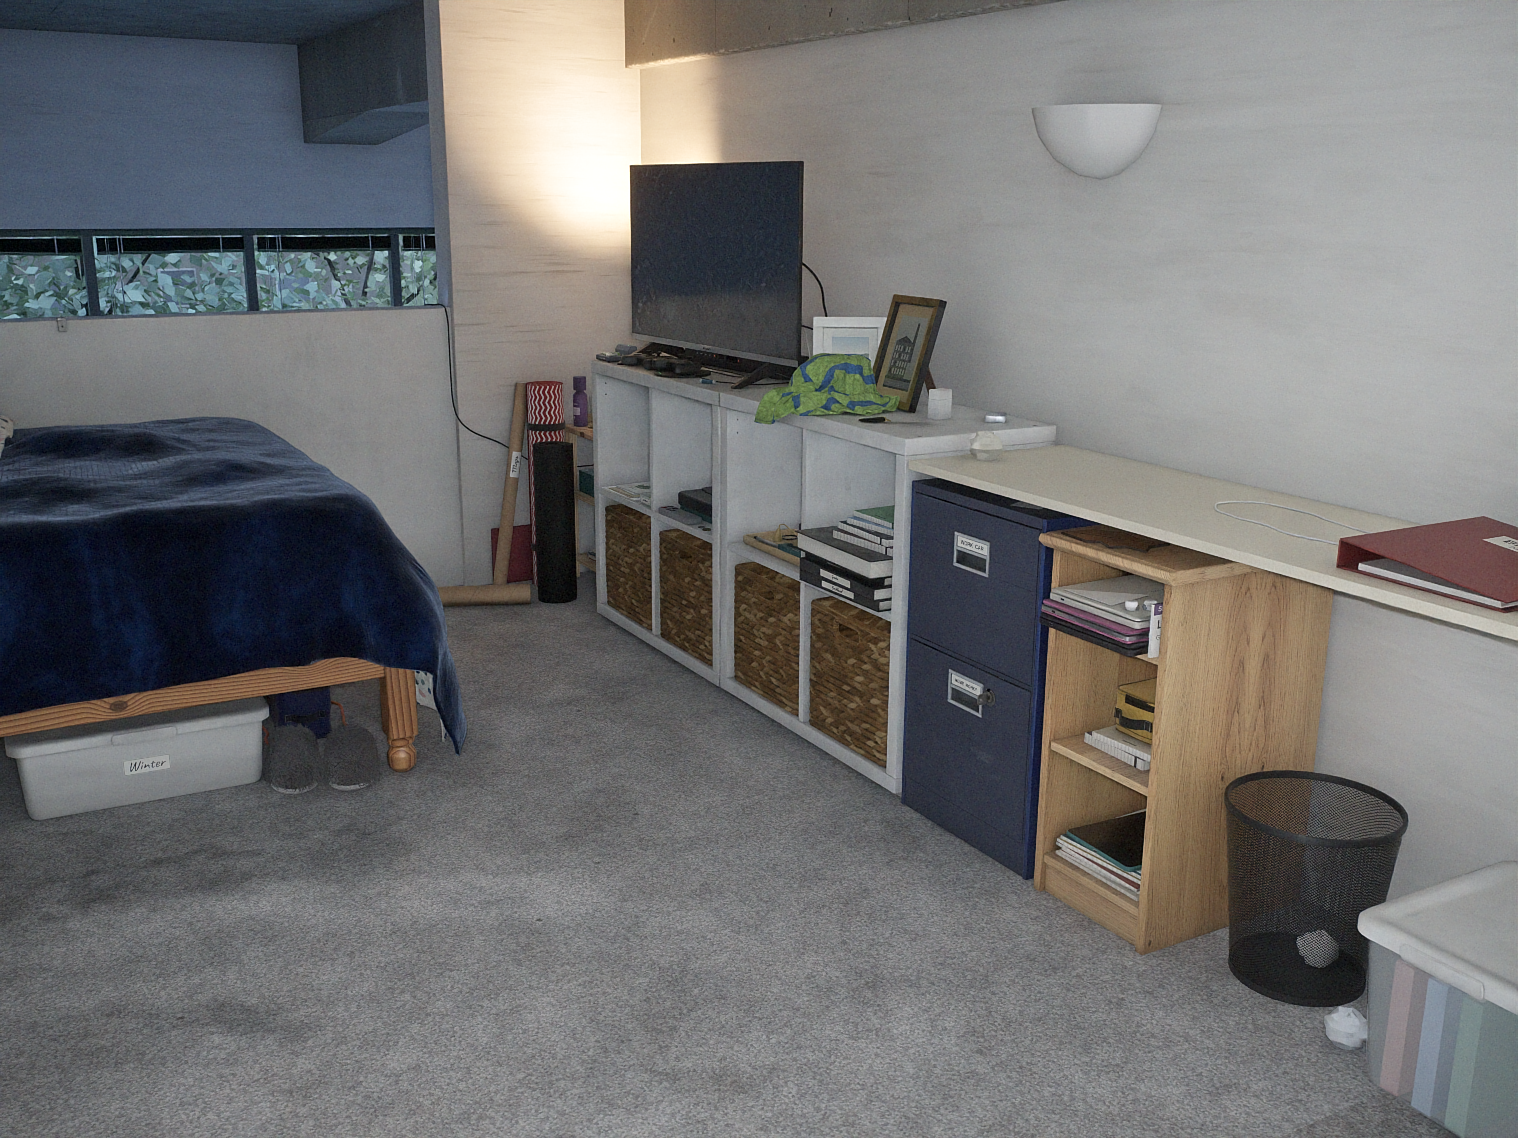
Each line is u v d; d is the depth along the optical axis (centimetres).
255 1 622.4
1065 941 245.9
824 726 323.5
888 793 306.0
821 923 251.2
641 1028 219.2
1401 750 239.8
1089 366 293.4
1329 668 250.5
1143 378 280.7
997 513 260.7
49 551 269.2
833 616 314.6
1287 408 251.6
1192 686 232.6
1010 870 271.6
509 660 390.7
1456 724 230.3
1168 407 275.9
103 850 276.6
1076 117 270.7
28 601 266.8
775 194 344.5
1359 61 231.0
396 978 232.5
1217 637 233.0
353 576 295.4
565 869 270.4
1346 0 231.7
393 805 298.0
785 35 368.2
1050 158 295.9
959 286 326.9
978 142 315.1
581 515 477.7
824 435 316.8
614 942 244.3
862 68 349.3
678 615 381.5
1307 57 239.4
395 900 258.1
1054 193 296.2
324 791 304.6
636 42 441.9
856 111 353.7
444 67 423.1
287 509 292.9
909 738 294.1
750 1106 200.7
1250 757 244.0
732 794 304.8
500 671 381.7
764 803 300.5
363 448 439.2
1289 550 212.2
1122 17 274.1
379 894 260.2
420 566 310.7
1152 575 225.3
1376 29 227.7
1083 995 229.3
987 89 310.4
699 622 371.0
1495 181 213.7
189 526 282.7
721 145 413.9
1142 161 274.1
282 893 260.3
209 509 288.4
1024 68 299.4
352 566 295.3
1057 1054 213.5
